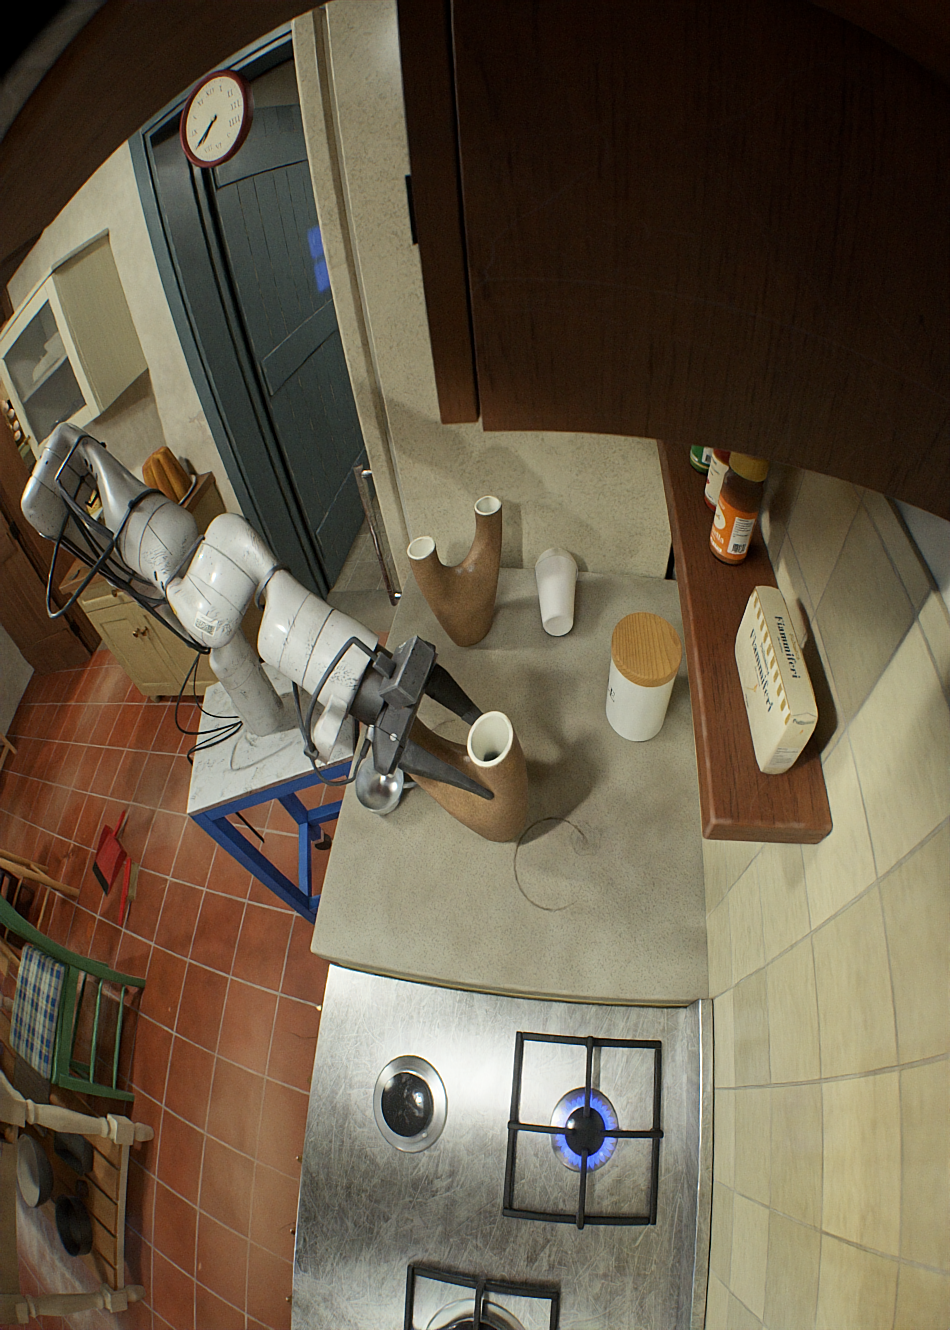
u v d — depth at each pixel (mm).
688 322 153
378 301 582
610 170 112
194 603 320
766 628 320
